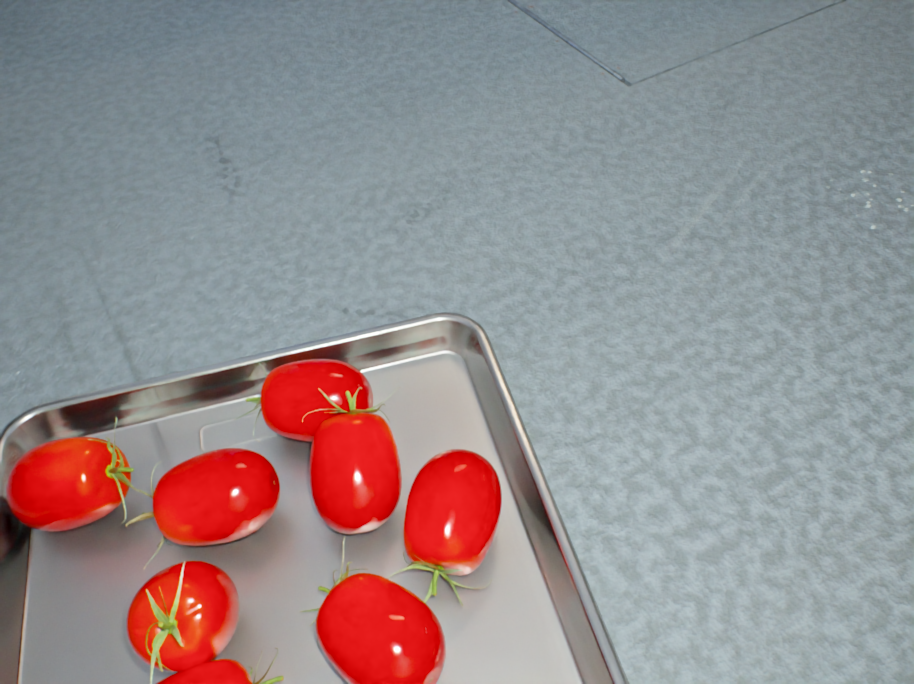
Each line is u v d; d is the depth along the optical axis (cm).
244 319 62.8
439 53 87.2
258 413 54.1
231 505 46.5
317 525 50.8
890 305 60.9
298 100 82.4
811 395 55.8
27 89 85.8
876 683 43.4
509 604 46.9
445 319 58.5
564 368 58.3
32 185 74.9
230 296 64.5
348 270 65.9
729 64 83.4
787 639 45.1
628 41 87.2
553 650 45.1
